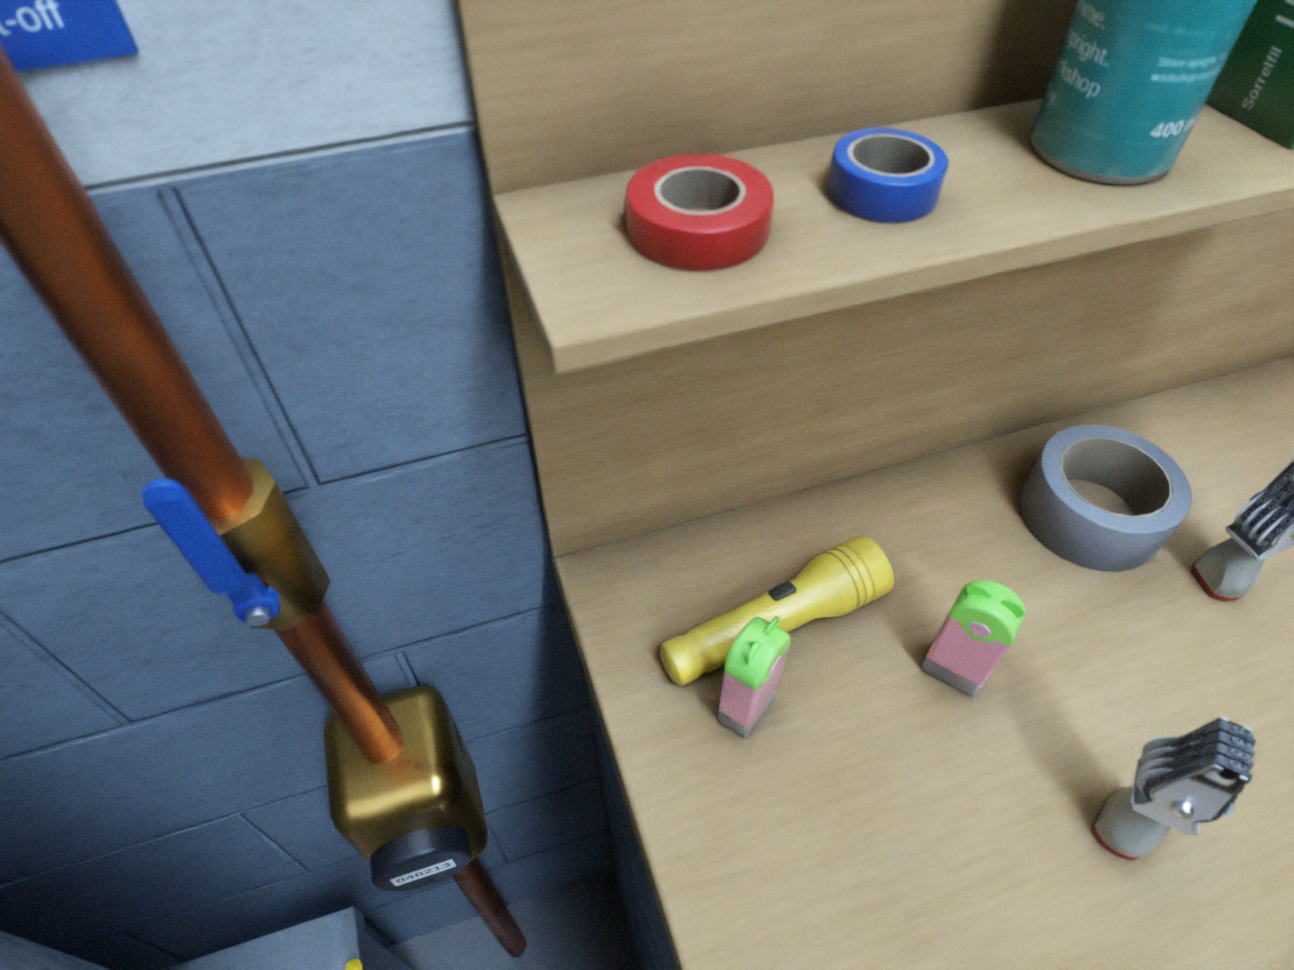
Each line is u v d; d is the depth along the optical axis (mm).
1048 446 605
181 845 782
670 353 486
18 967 469
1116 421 687
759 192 338
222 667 597
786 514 627
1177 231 373
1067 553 592
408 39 331
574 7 327
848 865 464
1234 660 544
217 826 776
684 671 517
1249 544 542
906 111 414
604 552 605
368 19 321
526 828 1046
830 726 517
